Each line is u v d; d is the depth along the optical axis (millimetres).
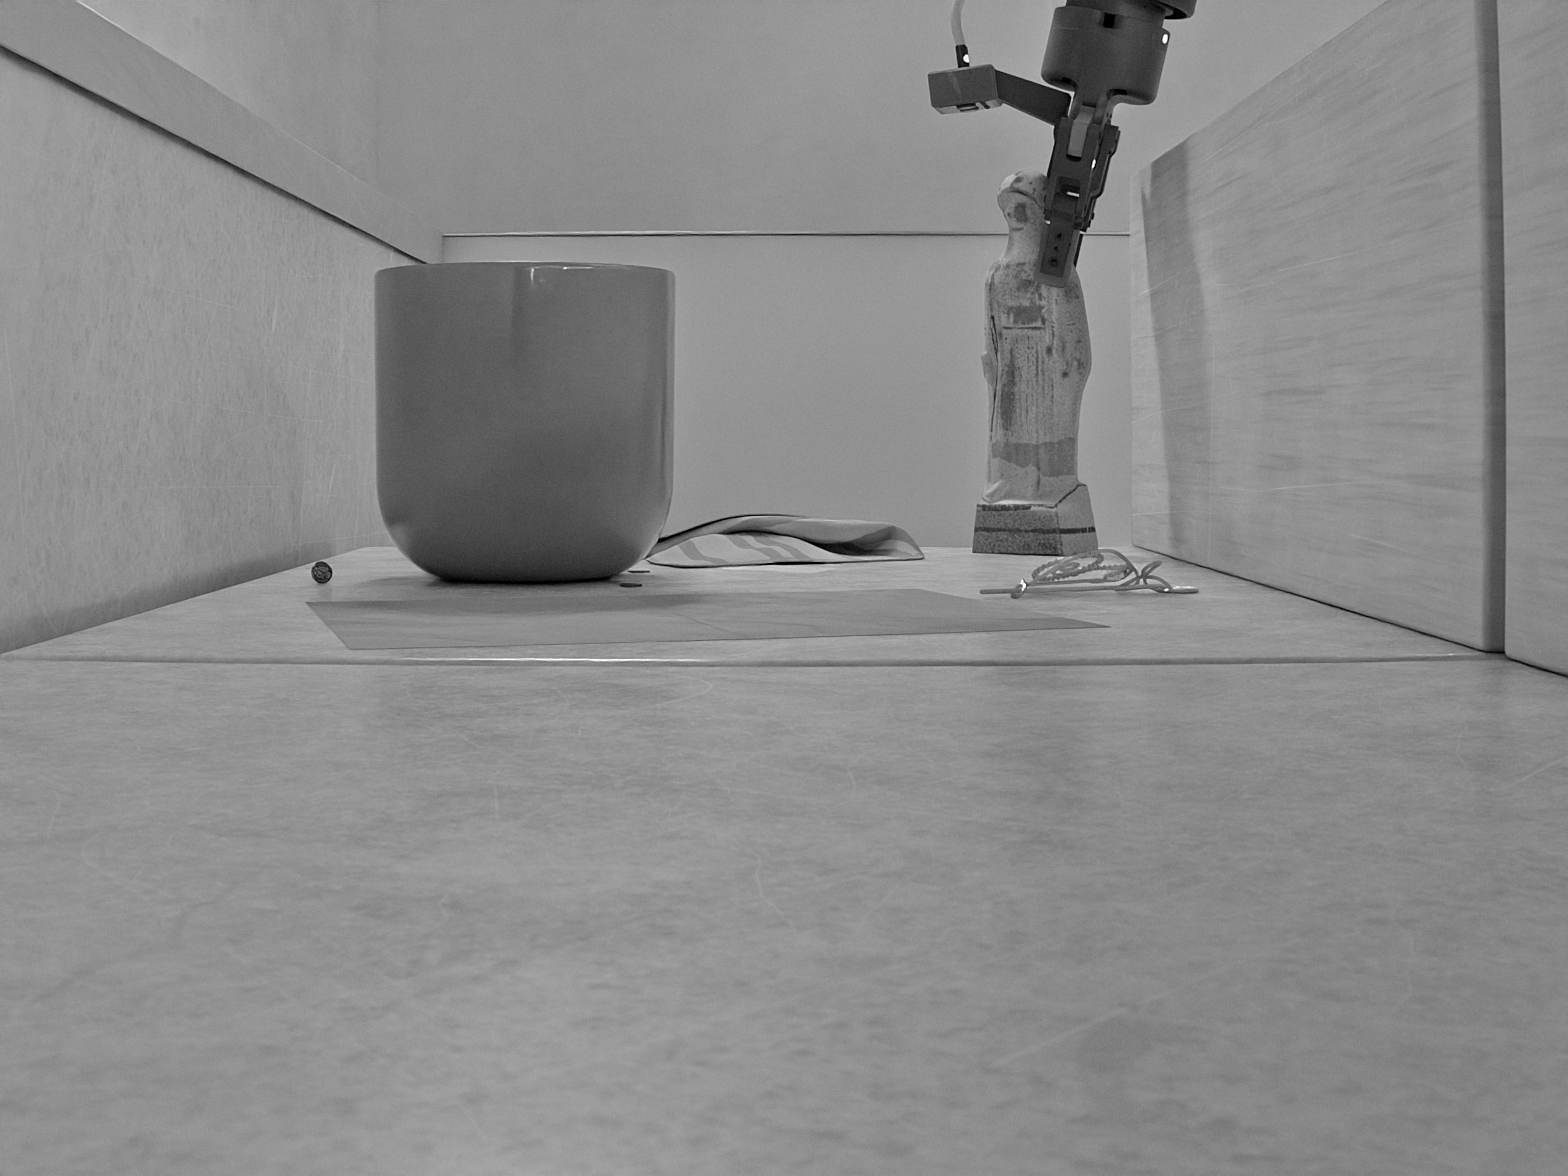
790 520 1258
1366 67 823
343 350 1430
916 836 388
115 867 357
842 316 1836
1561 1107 220
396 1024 263
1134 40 1243
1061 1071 241
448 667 672
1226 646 725
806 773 462
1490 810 401
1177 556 1216
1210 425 1125
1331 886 338
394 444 1041
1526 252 648
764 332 1838
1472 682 609
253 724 538
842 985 282
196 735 517
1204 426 1141
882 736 518
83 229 867
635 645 743
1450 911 317
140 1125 221
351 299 1458
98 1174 205
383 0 2275
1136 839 382
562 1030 261
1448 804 409
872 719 549
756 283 1839
